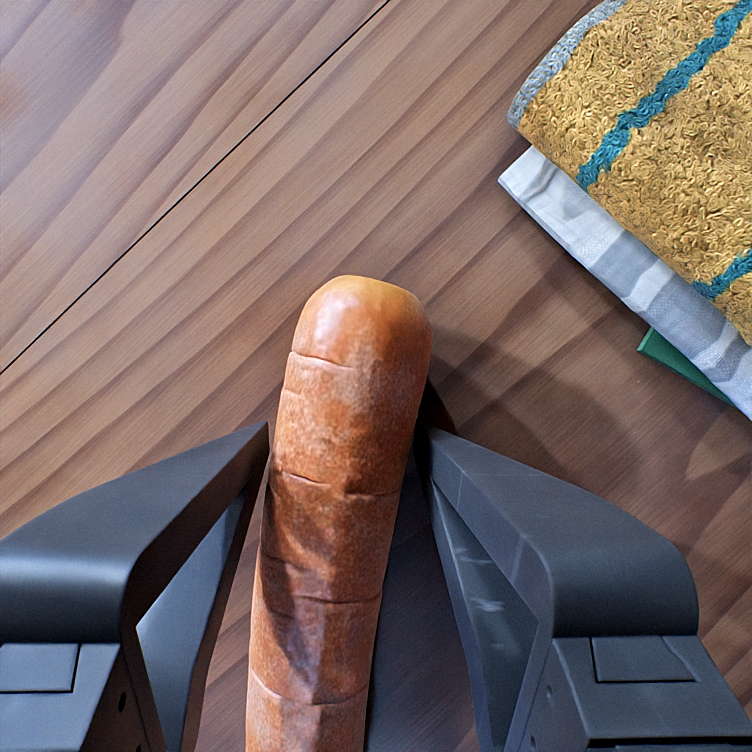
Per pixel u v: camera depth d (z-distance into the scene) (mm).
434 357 153
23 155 162
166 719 92
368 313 120
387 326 121
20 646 66
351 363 119
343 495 120
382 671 152
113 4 161
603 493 149
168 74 159
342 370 120
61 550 70
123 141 160
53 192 161
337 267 155
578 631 69
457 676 150
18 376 160
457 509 109
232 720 154
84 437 158
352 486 121
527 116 138
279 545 124
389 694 151
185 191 158
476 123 154
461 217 153
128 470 157
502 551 85
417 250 154
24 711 60
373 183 155
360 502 122
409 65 155
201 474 100
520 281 152
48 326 160
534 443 150
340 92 156
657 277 139
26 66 162
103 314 159
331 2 157
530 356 151
